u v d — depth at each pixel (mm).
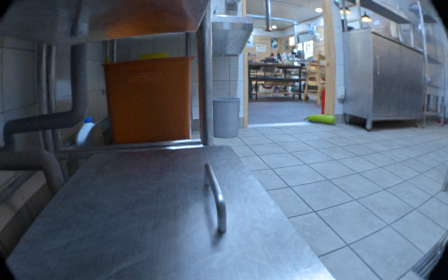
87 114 1174
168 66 730
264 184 916
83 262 154
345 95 2012
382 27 3623
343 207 691
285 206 742
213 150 476
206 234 214
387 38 1536
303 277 147
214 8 1629
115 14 359
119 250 181
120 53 1580
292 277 149
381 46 1558
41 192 609
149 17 423
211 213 252
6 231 350
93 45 1208
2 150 340
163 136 795
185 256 181
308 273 151
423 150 1176
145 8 357
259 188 308
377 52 1563
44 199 621
